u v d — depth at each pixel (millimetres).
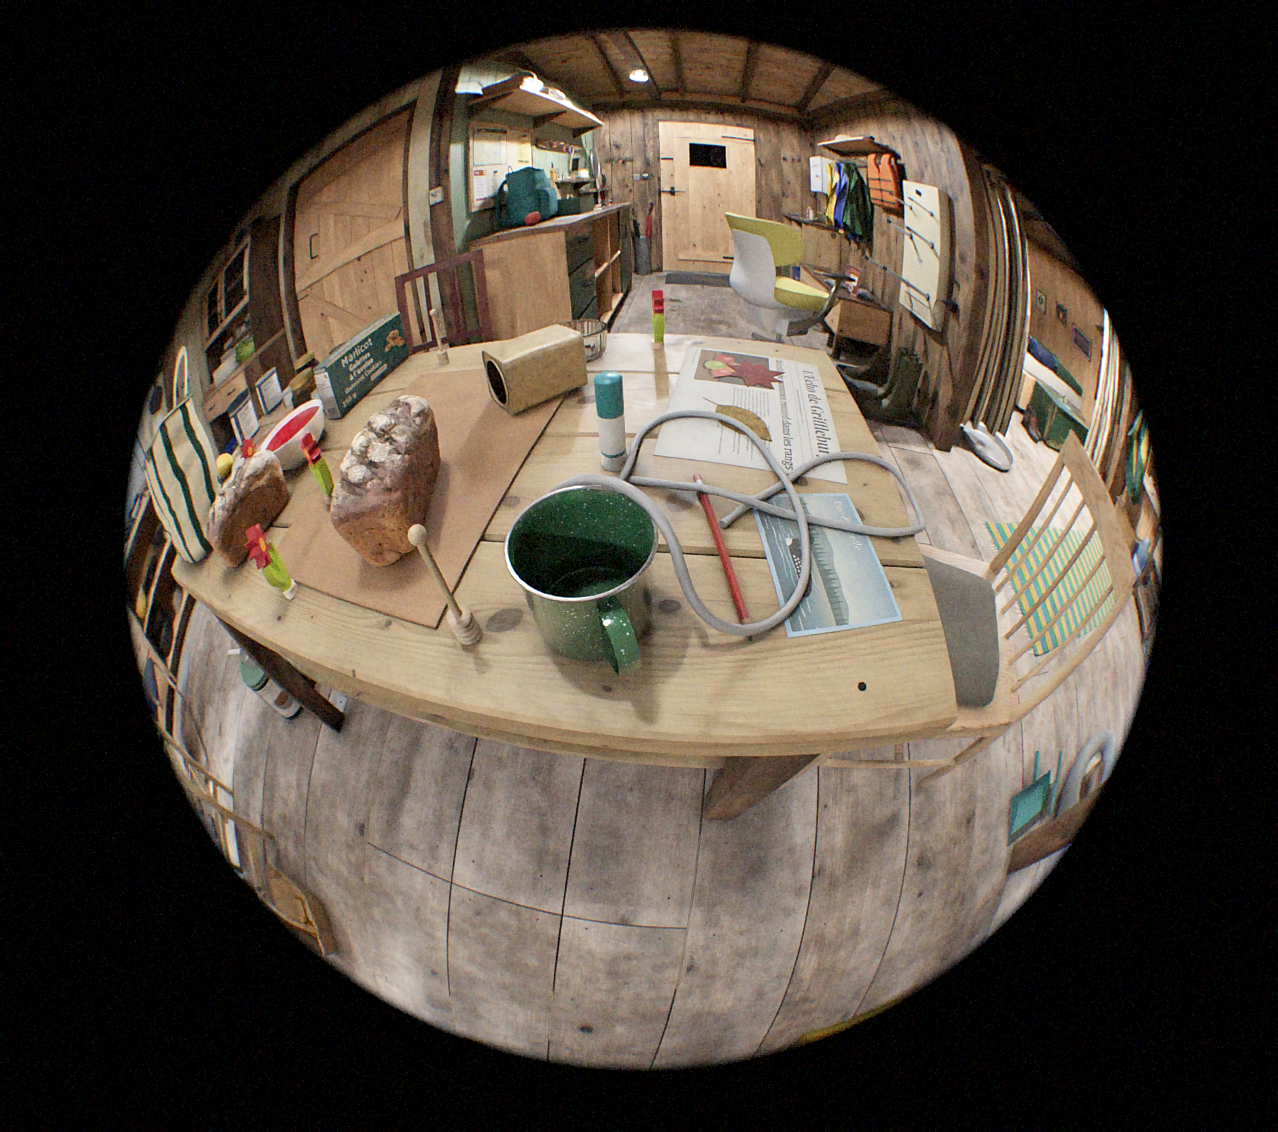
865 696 269
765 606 324
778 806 867
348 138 471
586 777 942
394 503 299
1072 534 1392
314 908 386
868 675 279
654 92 1773
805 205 3001
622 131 2520
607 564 346
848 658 290
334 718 935
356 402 593
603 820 867
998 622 641
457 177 1085
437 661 296
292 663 1089
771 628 311
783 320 1870
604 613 242
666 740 264
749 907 683
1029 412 2024
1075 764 528
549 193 1491
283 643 295
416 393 577
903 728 249
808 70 756
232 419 527
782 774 476
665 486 405
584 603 240
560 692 283
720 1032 324
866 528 363
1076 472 407
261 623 306
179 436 237
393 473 300
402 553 350
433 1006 273
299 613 319
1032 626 1080
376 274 1425
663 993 494
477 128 937
